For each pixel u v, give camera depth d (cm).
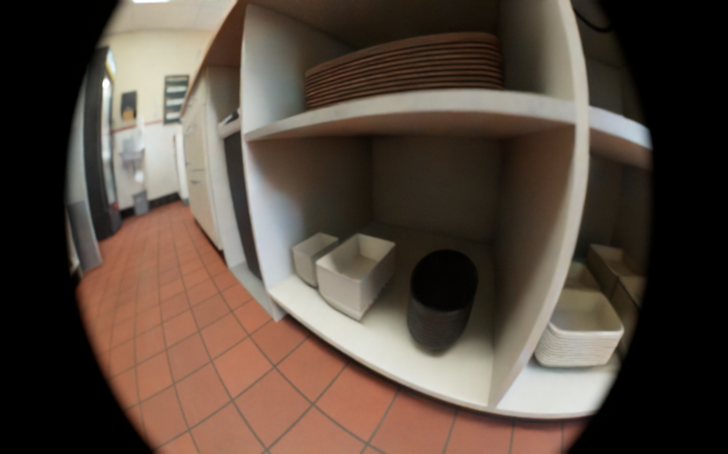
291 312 47.1
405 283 56.3
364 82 30.5
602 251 30.6
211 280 72.5
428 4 42.2
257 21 38.7
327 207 74.3
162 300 51.9
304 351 47.2
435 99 18.2
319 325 42.5
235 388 32.3
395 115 23.6
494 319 37.5
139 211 164.5
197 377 30.7
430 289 41.5
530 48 19.3
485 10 37.5
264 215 51.6
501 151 63.9
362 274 49.0
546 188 18.7
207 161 69.5
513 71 34.3
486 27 46.0
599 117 7.9
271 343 48.3
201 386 28.9
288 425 27.3
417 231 90.2
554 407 12.5
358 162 88.9
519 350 17.2
